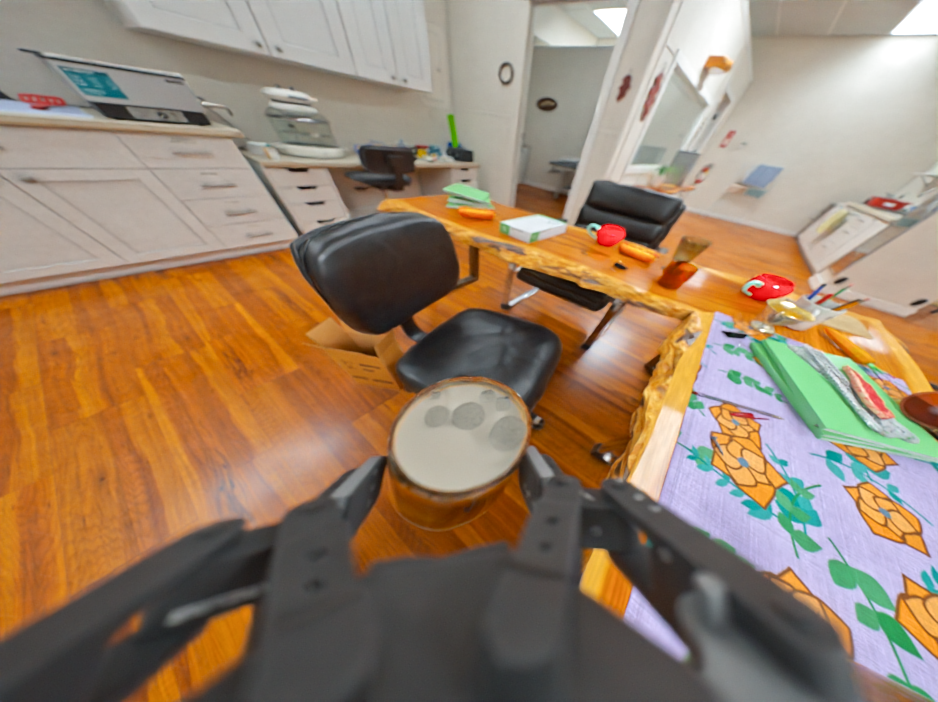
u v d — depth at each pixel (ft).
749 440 1.173
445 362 2.373
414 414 0.400
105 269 4.395
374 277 1.781
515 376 2.343
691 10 5.193
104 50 4.045
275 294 4.705
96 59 4.043
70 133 3.357
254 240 5.438
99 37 3.961
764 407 1.348
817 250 10.377
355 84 6.430
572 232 3.427
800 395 1.339
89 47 3.953
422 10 5.635
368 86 6.636
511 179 8.947
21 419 2.594
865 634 0.715
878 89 10.925
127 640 0.167
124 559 1.944
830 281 8.123
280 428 2.845
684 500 0.933
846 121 11.860
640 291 2.276
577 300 3.900
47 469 2.308
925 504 1.038
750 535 0.871
